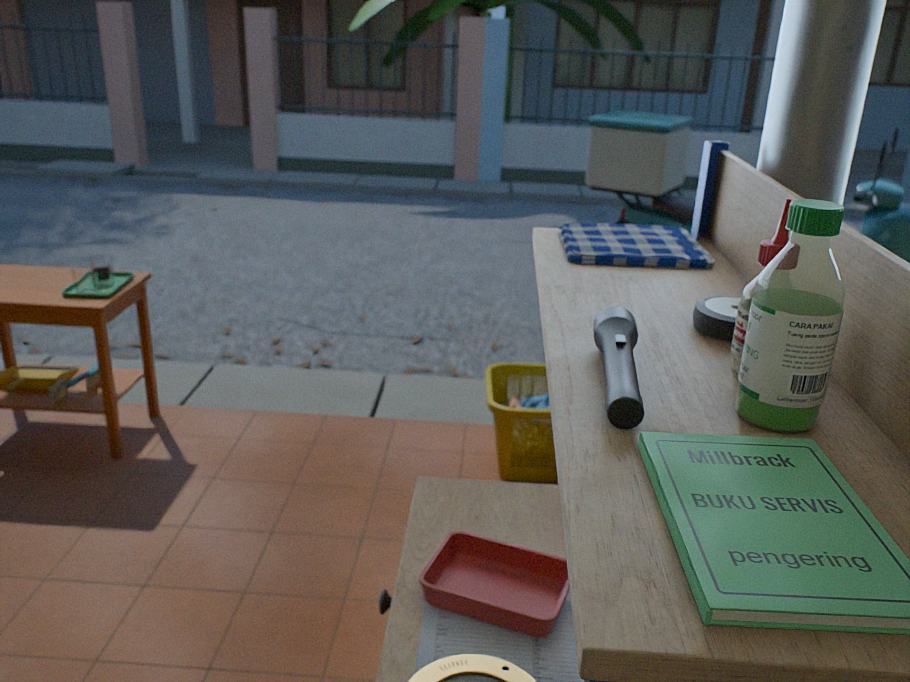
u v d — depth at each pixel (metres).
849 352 0.610
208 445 3.182
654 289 0.829
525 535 1.081
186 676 2.087
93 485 2.891
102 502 2.795
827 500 0.451
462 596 0.909
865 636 0.366
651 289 0.829
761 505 0.444
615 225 1.022
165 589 2.392
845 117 0.880
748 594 0.374
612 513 0.449
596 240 0.957
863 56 0.861
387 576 2.484
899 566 0.398
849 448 0.529
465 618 0.927
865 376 0.582
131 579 2.428
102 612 2.294
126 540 2.603
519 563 1.001
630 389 0.542
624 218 4.679
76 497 2.818
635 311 0.764
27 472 2.955
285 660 2.150
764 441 0.512
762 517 0.433
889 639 0.365
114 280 3.083
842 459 0.515
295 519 2.743
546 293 0.804
